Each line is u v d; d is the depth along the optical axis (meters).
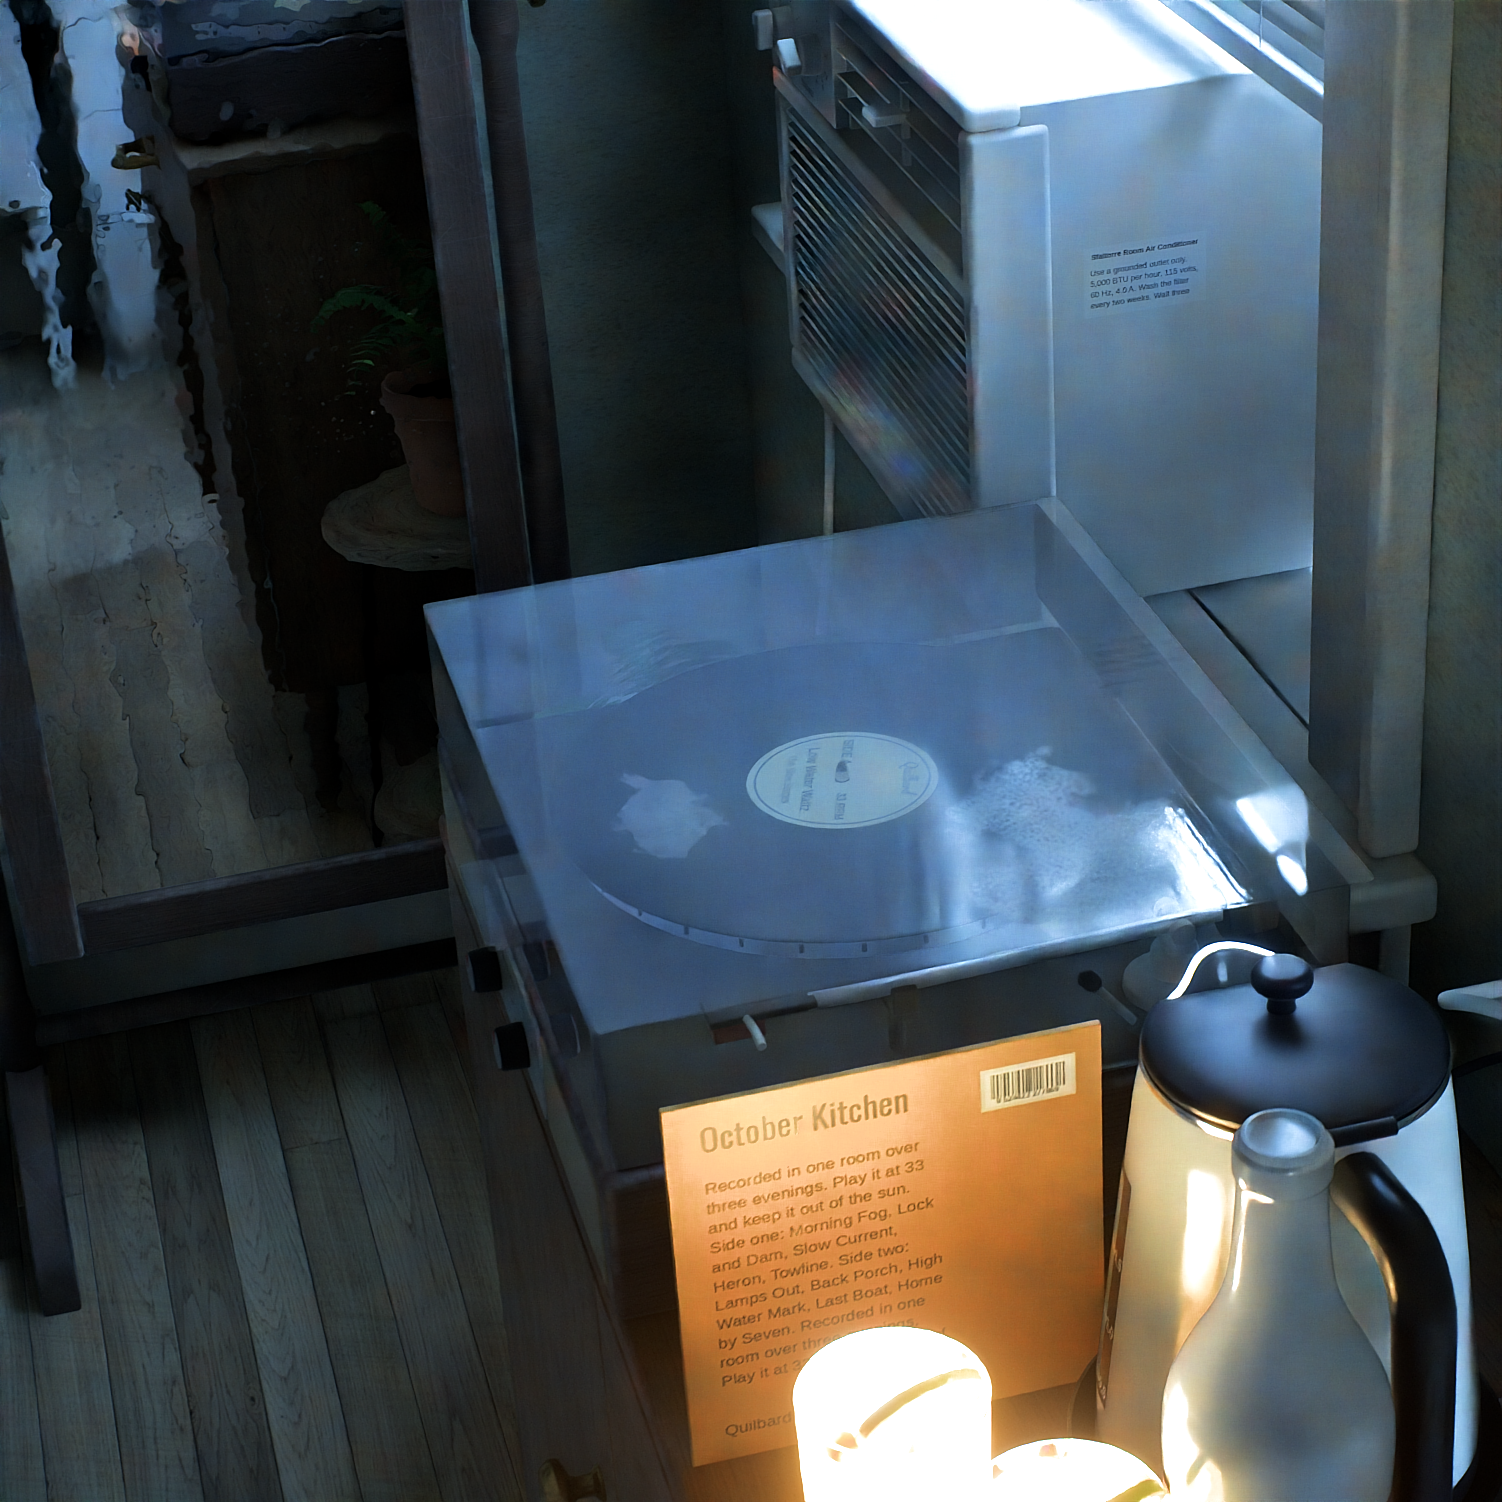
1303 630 1.835
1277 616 1.851
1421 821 1.615
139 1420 2.573
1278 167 1.767
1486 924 1.560
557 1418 1.838
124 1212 2.809
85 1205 2.824
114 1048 3.029
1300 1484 1.126
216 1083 2.969
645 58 2.802
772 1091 1.313
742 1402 1.385
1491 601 1.489
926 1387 1.184
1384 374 1.494
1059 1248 1.389
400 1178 2.826
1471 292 1.451
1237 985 1.296
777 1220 1.344
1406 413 1.502
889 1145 1.340
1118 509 1.841
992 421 1.791
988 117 1.707
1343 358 1.562
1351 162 1.511
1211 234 1.776
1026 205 1.736
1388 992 1.282
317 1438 2.541
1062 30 1.817
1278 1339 1.120
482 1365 2.605
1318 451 1.614
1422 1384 1.182
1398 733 1.585
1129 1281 1.296
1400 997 1.279
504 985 1.652
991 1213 1.371
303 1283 2.709
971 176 1.721
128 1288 2.718
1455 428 1.493
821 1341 1.380
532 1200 1.757
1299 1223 1.103
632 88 2.812
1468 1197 1.522
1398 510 1.525
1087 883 1.462
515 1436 2.528
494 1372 2.595
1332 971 1.297
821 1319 1.374
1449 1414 1.192
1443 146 1.443
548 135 2.813
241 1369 2.619
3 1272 2.747
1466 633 1.522
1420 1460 1.198
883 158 1.932
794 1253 1.354
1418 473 1.519
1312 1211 1.103
